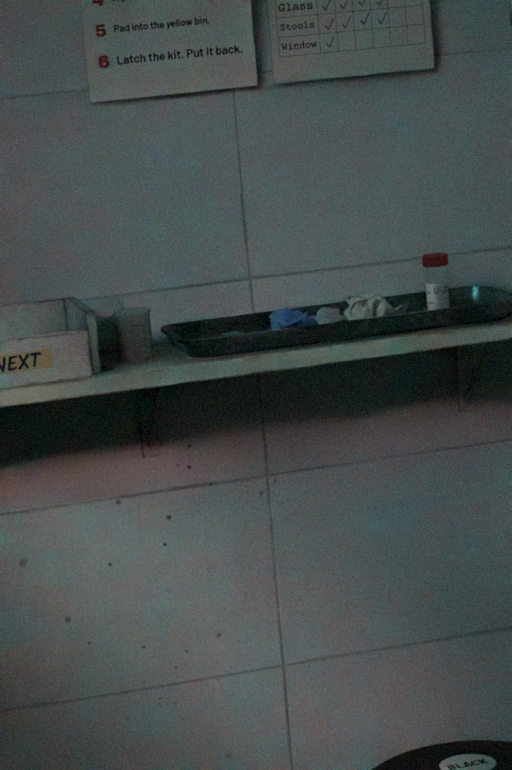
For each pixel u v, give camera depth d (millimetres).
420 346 2623
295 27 2678
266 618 2813
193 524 2766
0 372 2498
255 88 2692
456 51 2751
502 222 2805
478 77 2764
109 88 2631
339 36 2694
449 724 2906
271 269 2736
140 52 2634
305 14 2678
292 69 2686
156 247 2694
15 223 2643
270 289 2740
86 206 2662
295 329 2589
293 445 2783
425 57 2727
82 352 2519
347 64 2703
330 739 2865
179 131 2676
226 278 2723
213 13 2649
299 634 2828
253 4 2673
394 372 2802
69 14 2617
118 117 2654
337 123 2726
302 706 2847
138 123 2662
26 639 2735
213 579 2785
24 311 2636
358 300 2639
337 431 2795
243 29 2661
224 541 2781
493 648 2904
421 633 2873
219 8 2649
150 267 2696
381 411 2806
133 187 2673
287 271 2742
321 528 2812
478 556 2875
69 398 2524
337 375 2782
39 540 2718
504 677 2915
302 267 2746
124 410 2718
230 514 2777
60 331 2651
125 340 2703
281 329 2587
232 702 2820
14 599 2722
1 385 2501
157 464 2741
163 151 2675
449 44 2747
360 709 2869
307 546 2811
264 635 2816
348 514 2818
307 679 2842
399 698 2880
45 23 2612
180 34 2642
